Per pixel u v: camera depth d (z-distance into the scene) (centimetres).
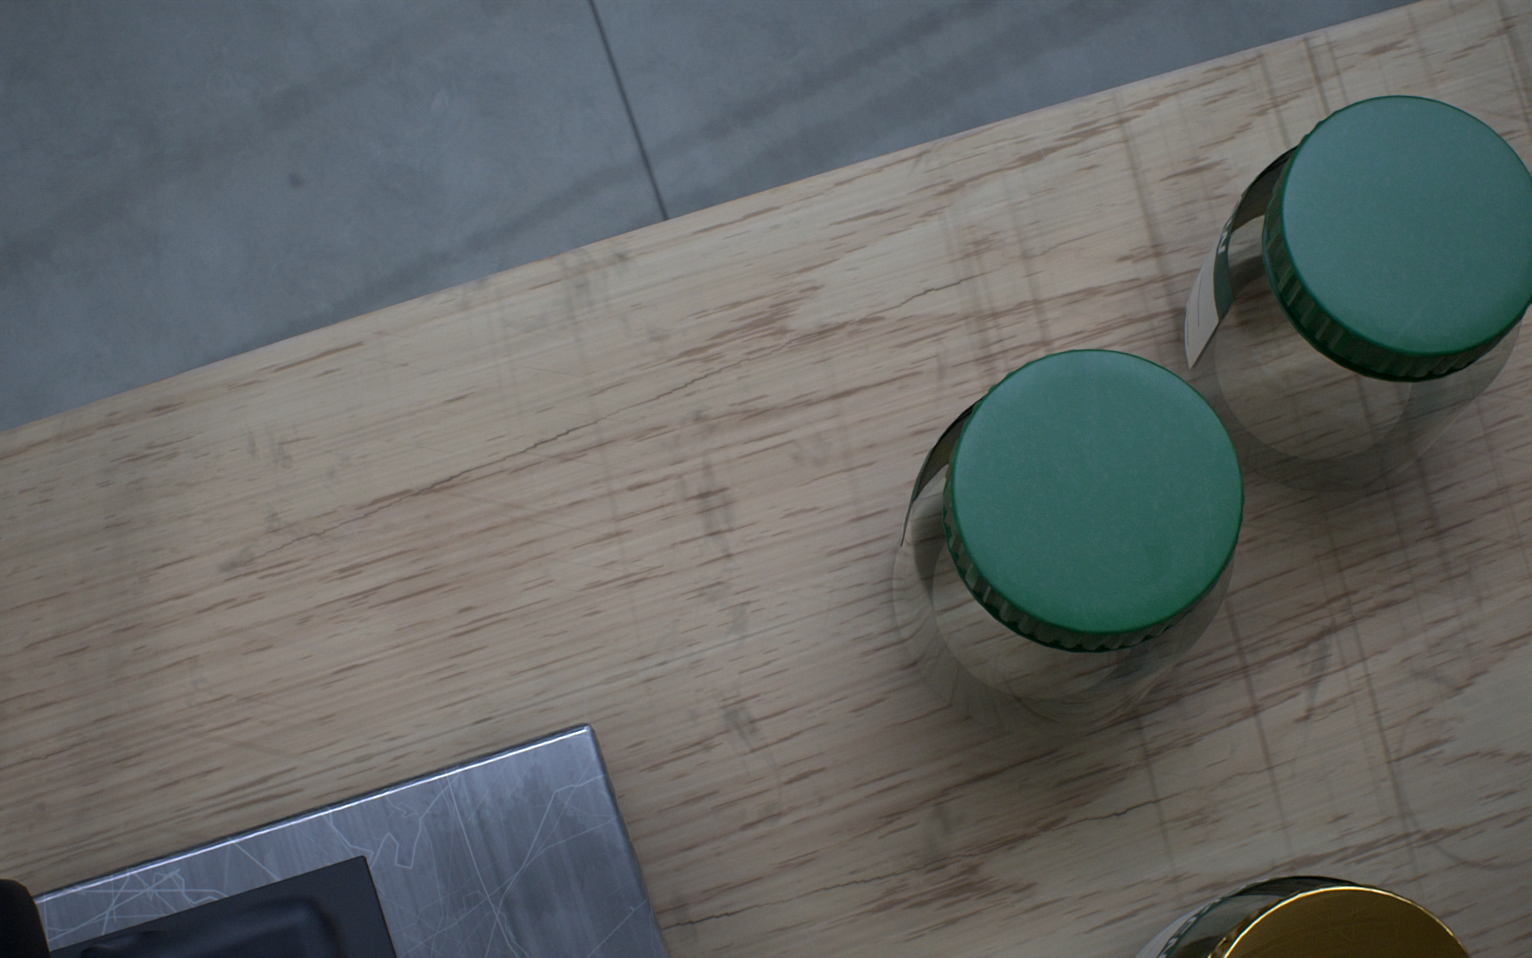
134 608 61.2
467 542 61.9
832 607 61.7
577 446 62.6
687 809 60.3
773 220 64.2
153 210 153.1
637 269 63.8
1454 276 53.5
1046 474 52.1
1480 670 61.6
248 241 152.7
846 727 60.9
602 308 63.5
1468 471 62.9
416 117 155.0
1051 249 64.2
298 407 62.7
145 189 153.5
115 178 153.6
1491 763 61.0
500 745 60.6
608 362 63.2
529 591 61.6
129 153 154.1
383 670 61.0
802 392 63.1
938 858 60.1
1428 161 54.2
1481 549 62.4
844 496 62.4
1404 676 61.5
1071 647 52.5
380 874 56.7
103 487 62.0
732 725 60.9
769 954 59.4
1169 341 63.6
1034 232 64.3
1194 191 64.7
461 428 62.6
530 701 60.9
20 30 156.2
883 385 63.2
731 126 155.3
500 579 61.7
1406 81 65.7
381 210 153.4
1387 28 66.1
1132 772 60.8
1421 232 53.7
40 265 152.0
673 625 61.5
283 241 152.7
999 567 51.6
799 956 59.4
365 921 56.2
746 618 61.5
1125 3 158.2
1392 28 66.1
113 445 62.3
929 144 64.9
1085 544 51.7
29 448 62.2
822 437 62.8
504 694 60.9
